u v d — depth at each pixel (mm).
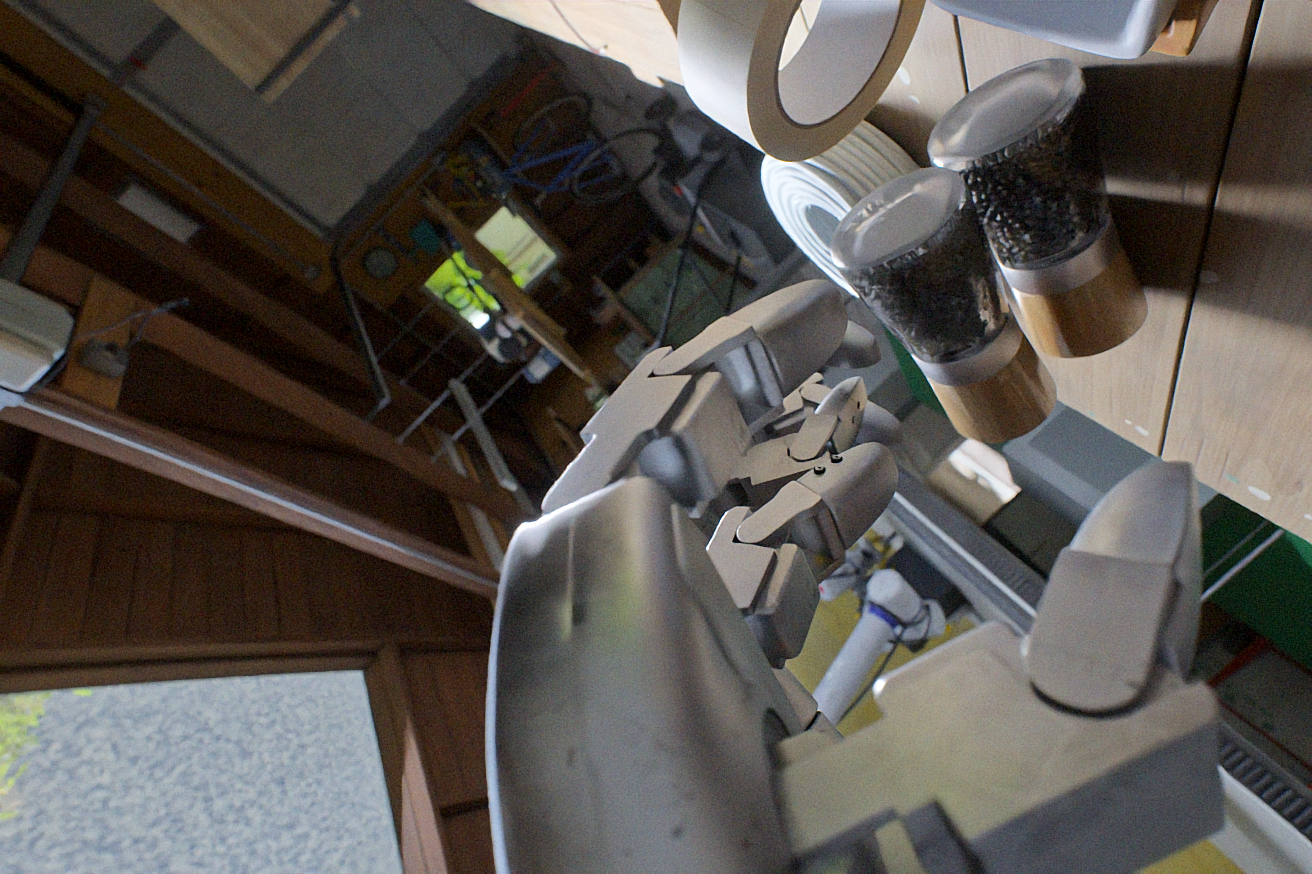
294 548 3504
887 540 2202
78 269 2453
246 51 2780
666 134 3429
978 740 85
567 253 5880
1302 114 229
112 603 2715
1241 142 252
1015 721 85
